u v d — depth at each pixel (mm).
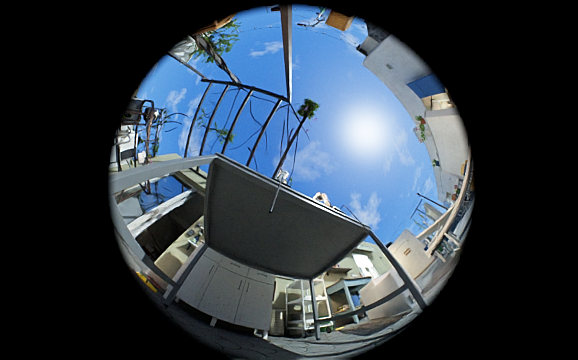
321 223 633
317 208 552
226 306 431
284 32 290
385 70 1129
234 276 773
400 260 3147
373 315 331
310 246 710
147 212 765
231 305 465
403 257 3076
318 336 259
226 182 538
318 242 696
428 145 2042
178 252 766
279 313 655
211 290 494
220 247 751
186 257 807
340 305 1036
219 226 655
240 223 635
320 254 753
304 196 568
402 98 1591
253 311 501
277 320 559
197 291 396
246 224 637
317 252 740
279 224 632
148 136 326
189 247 960
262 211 600
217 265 773
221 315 324
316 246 712
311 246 710
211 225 656
